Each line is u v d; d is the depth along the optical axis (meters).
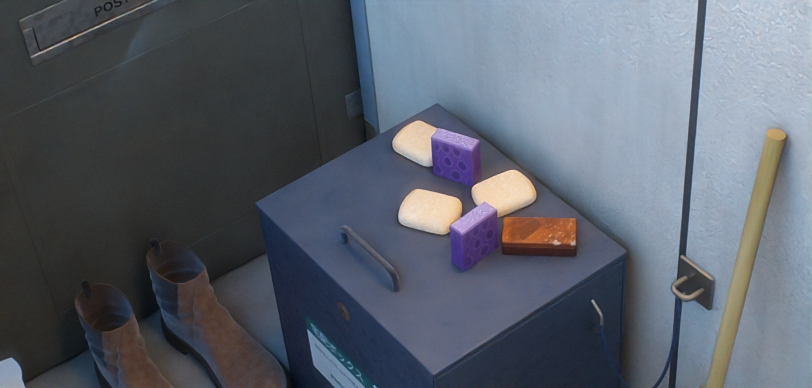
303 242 2.096
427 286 2.019
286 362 2.483
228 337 2.423
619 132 1.973
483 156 2.195
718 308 1.980
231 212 2.554
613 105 1.954
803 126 1.663
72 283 2.425
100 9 2.164
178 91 2.335
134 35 2.225
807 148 1.676
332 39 2.471
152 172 2.396
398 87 2.447
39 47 2.138
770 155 1.697
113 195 2.373
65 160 2.277
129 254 2.465
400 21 2.331
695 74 1.778
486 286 2.011
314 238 2.100
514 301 1.988
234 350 2.420
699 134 1.830
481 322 1.966
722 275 1.935
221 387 2.434
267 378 2.391
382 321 1.980
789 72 1.639
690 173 1.884
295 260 2.143
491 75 2.179
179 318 2.443
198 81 2.348
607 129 1.994
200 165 2.450
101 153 2.311
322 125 2.567
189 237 2.526
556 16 1.964
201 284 2.393
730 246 1.890
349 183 2.175
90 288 2.372
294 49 2.433
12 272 2.336
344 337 2.129
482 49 2.164
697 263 1.970
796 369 1.900
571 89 2.019
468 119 2.302
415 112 2.440
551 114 2.093
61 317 2.450
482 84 2.213
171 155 2.400
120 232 2.426
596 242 2.054
